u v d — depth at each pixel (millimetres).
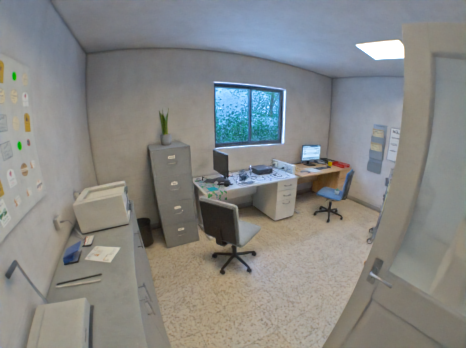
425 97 456
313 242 2672
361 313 851
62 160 1152
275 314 1610
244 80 2835
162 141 2304
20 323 333
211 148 2985
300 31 1684
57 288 665
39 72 652
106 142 2151
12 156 491
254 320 1552
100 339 507
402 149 587
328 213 3282
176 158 2167
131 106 2167
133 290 777
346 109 3676
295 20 1440
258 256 2410
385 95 2837
